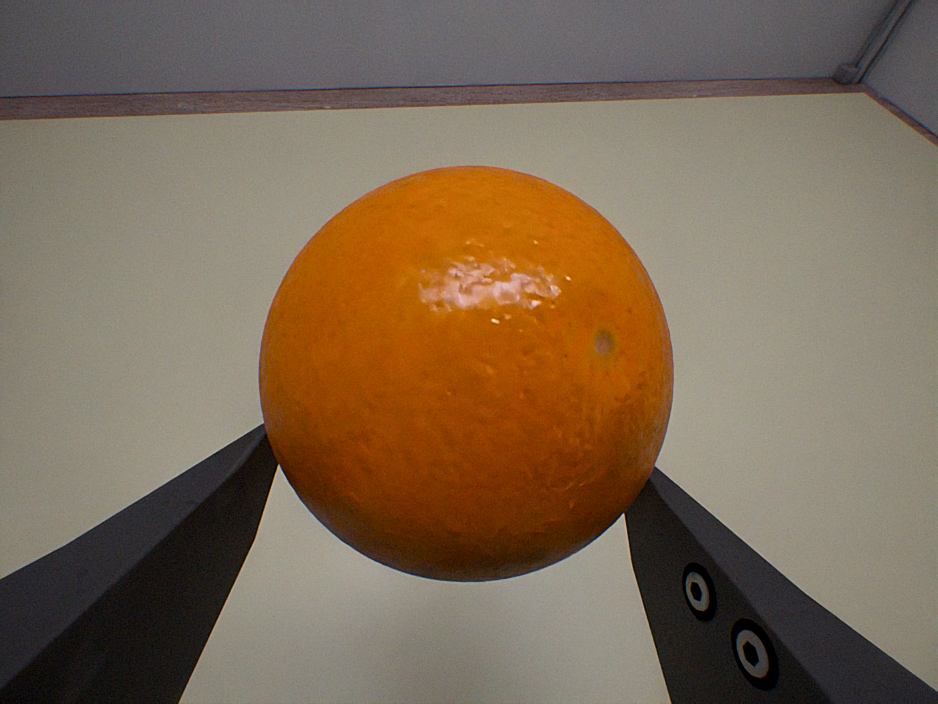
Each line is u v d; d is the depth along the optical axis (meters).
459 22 0.512
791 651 0.060
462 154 0.479
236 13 0.463
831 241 0.448
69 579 0.057
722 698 0.072
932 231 0.471
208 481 0.077
